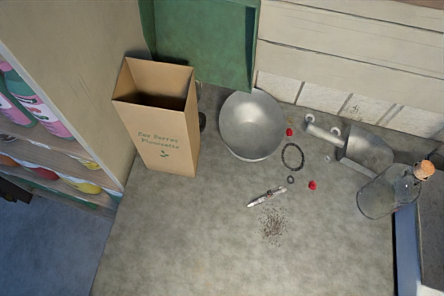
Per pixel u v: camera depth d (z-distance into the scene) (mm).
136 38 644
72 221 1596
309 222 660
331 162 717
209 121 777
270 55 657
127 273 630
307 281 611
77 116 476
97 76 514
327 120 765
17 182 1458
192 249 645
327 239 644
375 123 780
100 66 517
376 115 741
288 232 653
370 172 657
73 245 1544
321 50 602
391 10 488
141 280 623
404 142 732
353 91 670
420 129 733
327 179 700
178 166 667
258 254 636
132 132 562
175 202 690
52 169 842
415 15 483
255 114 765
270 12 564
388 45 544
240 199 688
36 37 359
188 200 691
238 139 750
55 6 381
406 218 599
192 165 643
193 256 639
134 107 477
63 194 1467
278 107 710
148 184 711
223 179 709
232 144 733
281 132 696
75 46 438
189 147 565
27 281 1479
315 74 662
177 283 618
